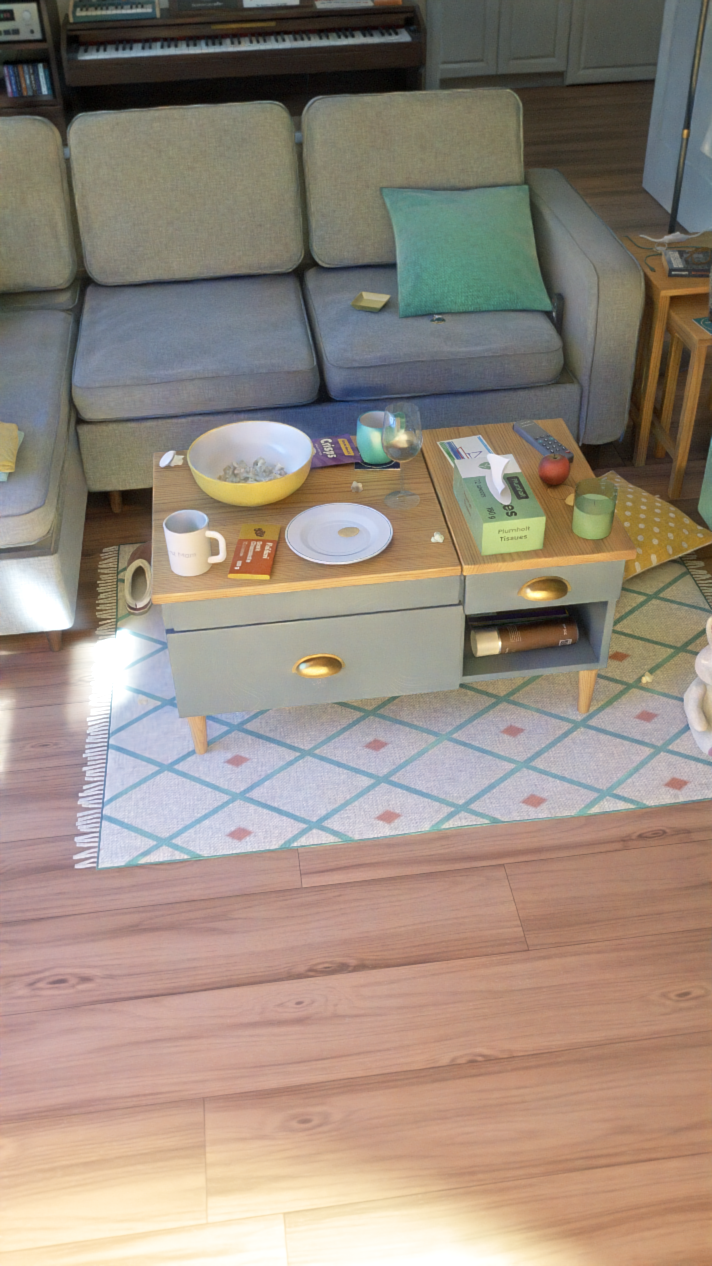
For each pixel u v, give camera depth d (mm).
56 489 2522
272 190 3127
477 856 2151
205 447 2334
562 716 2434
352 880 2114
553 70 6417
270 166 3105
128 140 3047
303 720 2444
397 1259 1594
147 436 2920
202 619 2129
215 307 3093
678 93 4642
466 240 3022
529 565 2128
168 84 4554
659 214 4831
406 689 2300
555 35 6312
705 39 4346
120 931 2038
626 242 3170
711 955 1968
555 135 5759
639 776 2292
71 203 3241
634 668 2550
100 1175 1697
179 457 2416
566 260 2996
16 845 2200
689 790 2258
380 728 2417
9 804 2284
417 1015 1892
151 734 2421
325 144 3113
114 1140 1738
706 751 2318
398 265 3054
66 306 3186
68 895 2103
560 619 2372
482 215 3068
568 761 2331
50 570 2456
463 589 2186
